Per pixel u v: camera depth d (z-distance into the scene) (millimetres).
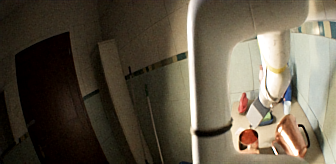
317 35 177
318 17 139
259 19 90
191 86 135
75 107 1269
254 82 739
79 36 1360
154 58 1193
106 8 1456
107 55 1364
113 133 1727
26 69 609
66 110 1145
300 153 194
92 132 1434
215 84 125
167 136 1416
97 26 1629
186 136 1244
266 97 264
